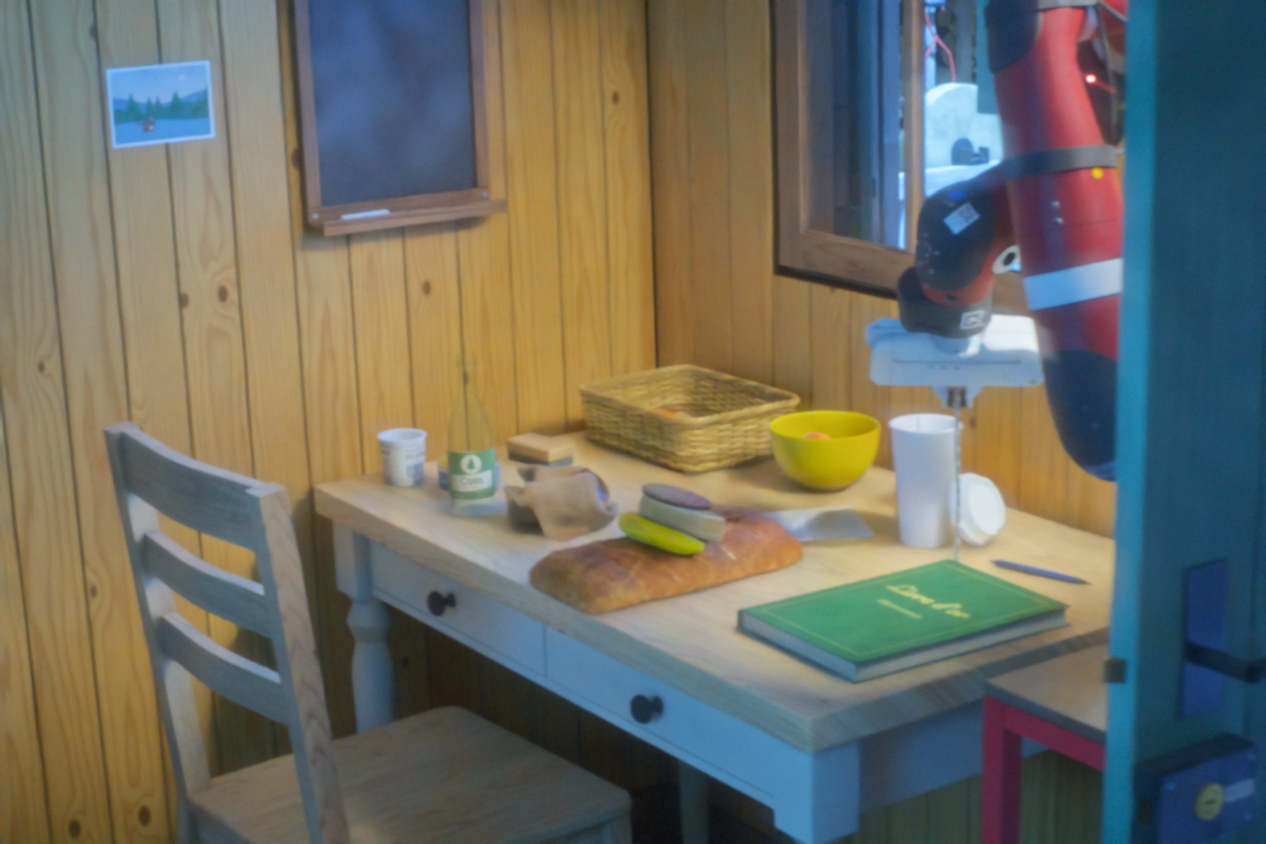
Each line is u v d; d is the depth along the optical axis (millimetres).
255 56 2961
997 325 2473
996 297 2784
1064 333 1981
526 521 2808
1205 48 1418
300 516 3146
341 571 3044
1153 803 1511
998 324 2474
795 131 3064
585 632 2482
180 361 2989
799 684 2243
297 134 3021
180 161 2930
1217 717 1565
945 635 2300
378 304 3149
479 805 2702
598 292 3365
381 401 3184
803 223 3093
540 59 3221
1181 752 1542
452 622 2834
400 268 3158
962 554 2641
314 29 2993
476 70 3146
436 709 3017
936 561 2618
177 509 2479
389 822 2661
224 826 2675
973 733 2352
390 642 3277
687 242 3329
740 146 3176
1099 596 2475
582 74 3268
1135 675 1508
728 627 2417
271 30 2967
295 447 3118
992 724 2233
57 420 2904
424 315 3197
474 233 3217
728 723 2340
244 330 3036
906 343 2474
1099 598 2469
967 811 3010
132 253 2917
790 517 2807
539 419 3350
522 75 3209
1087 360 1974
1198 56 1416
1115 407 1973
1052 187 1967
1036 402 2756
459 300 3230
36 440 2892
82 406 2920
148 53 2873
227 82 2946
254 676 2479
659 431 3044
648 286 3417
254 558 3116
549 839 2642
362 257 3118
